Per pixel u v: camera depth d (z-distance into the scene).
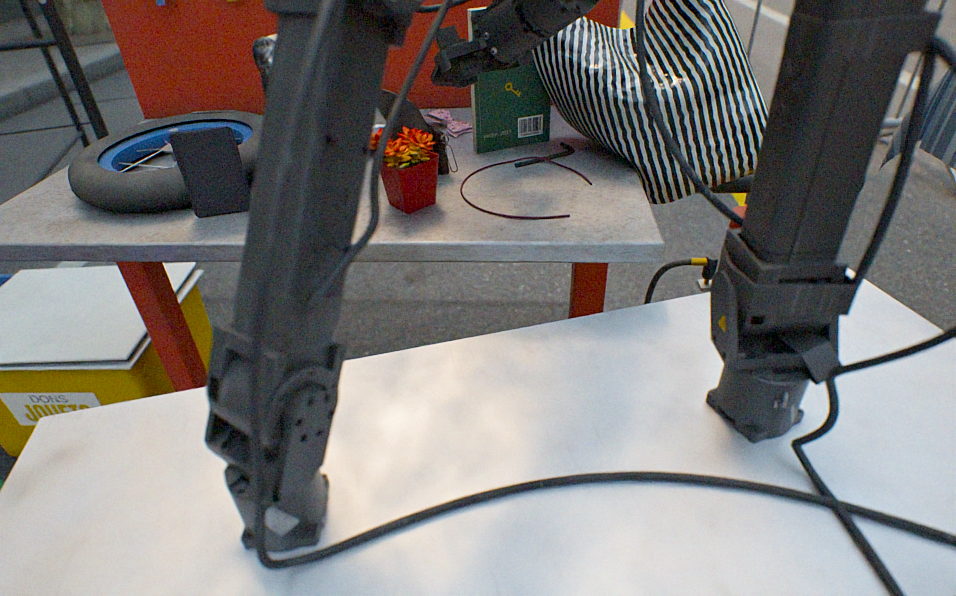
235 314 0.349
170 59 0.959
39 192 0.770
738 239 0.413
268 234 0.260
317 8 0.293
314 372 0.351
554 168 0.723
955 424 0.442
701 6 0.628
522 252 0.582
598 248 0.569
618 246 0.566
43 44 1.232
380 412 0.493
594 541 0.382
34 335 1.078
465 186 0.695
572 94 0.704
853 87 0.321
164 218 0.677
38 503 0.436
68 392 1.074
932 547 0.364
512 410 0.485
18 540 0.411
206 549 0.395
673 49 0.663
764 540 0.374
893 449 0.426
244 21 0.911
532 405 0.488
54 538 0.410
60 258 0.652
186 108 1.006
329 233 0.332
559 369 0.523
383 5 0.299
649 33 0.701
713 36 0.626
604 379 0.508
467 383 0.516
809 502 0.395
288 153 0.258
